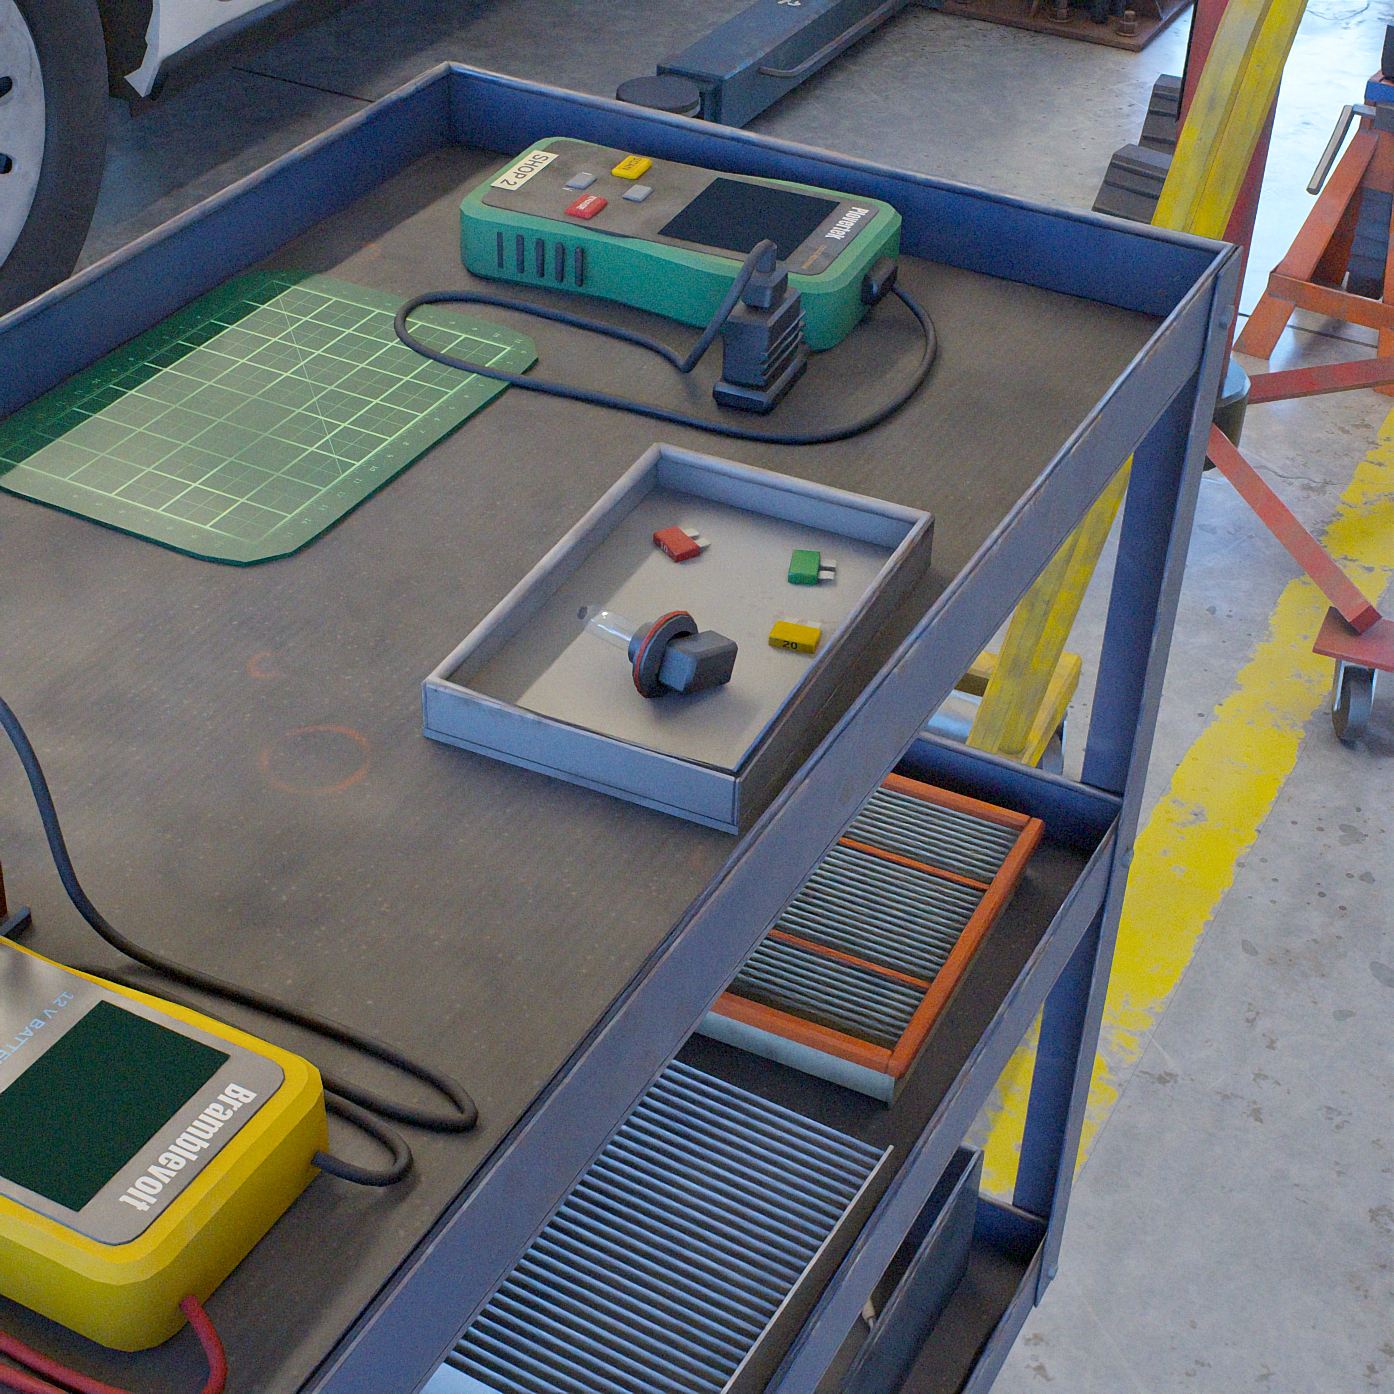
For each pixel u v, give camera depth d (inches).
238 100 139.75
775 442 41.24
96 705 34.43
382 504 39.23
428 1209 26.77
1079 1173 72.10
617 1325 41.26
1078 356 44.26
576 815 32.65
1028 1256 62.38
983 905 49.89
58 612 36.36
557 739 32.89
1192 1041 76.98
